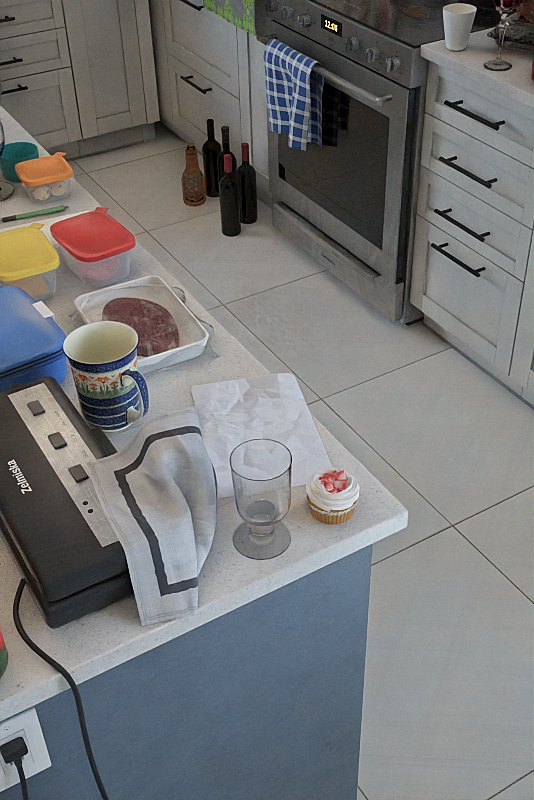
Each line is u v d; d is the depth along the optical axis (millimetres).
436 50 2497
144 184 3984
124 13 3886
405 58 2567
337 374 2941
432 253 2861
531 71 2365
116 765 1220
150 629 1068
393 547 2383
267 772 1432
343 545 1169
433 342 3060
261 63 3361
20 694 1009
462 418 2763
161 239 3619
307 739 1442
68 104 3966
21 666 1034
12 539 1126
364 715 2018
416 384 2892
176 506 1103
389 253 2936
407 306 3054
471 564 2336
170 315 1514
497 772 1911
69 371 1446
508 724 1994
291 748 1431
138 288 1588
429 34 2595
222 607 1109
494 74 2355
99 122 4078
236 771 1384
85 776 1198
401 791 1885
